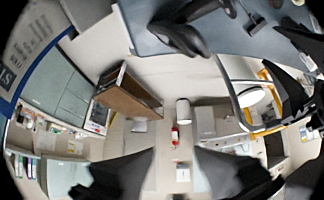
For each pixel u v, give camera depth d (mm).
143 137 2189
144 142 2131
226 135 1432
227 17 167
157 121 2338
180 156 1917
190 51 124
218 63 348
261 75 1219
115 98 1129
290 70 919
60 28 65
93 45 831
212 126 1557
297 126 1165
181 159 1884
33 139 451
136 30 217
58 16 50
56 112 683
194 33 80
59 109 732
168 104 2304
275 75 66
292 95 51
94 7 103
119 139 2220
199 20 191
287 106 56
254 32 166
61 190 485
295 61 192
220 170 55
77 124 1012
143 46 268
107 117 1738
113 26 694
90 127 1242
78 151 1313
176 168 1712
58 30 63
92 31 674
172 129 2069
